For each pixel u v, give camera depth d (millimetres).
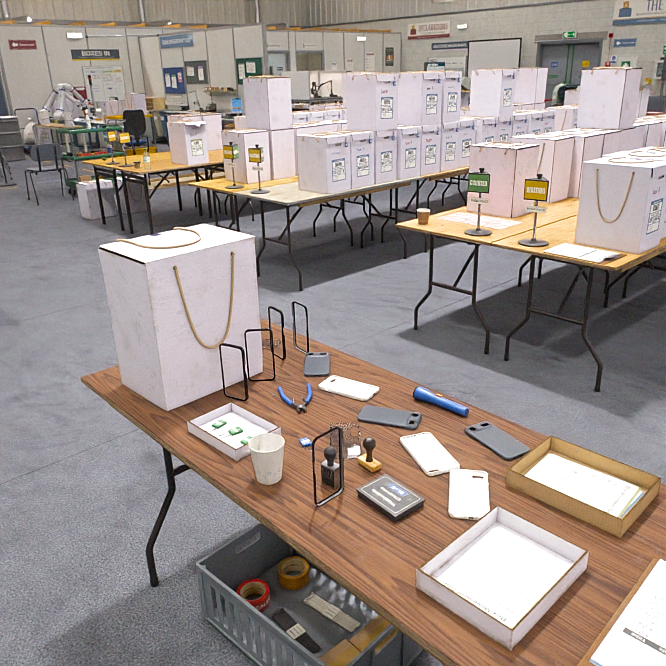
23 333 4367
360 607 2052
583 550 1151
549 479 1404
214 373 1825
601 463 1429
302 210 7944
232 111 13678
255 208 8137
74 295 5096
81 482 2748
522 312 4488
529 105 8067
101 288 5245
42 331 4392
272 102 5436
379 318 4453
